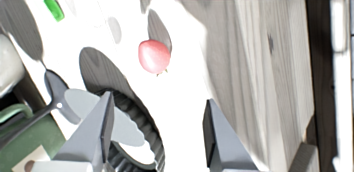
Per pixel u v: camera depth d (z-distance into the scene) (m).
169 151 0.282
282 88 0.244
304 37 0.281
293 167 0.330
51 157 0.466
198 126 0.233
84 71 0.319
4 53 0.418
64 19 0.292
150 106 0.265
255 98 0.181
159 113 0.261
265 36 0.184
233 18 0.163
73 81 0.351
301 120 0.290
